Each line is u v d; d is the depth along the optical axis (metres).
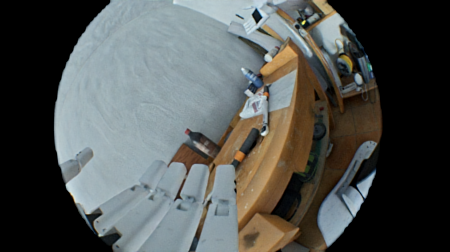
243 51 0.877
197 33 0.740
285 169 0.174
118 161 0.416
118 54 0.445
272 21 0.585
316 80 0.421
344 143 0.352
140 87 0.531
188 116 0.617
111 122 0.429
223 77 0.739
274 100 0.327
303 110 0.232
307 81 0.299
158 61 0.593
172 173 0.062
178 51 0.653
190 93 0.643
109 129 0.416
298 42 0.614
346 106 0.405
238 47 0.866
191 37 0.713
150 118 0.539
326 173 0.415
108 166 0.371
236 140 0.405
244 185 0.197
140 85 0.531
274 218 0.108
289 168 0.179
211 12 0.784
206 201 0.244
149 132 0.524
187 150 0.563
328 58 0.325
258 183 0.169
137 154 0.477
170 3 0.622
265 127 0.258
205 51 0.733
